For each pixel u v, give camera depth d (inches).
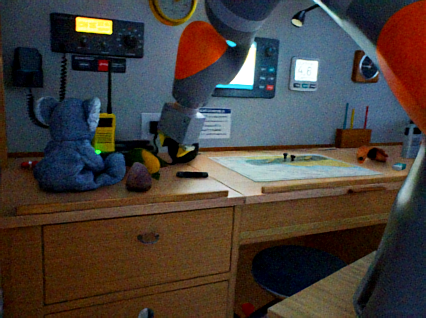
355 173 45.29
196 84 39.41
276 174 42.60
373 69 62.46
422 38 19.95
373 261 25.91
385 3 22.09
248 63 53.08
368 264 32.62
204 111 52.52
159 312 34.26
